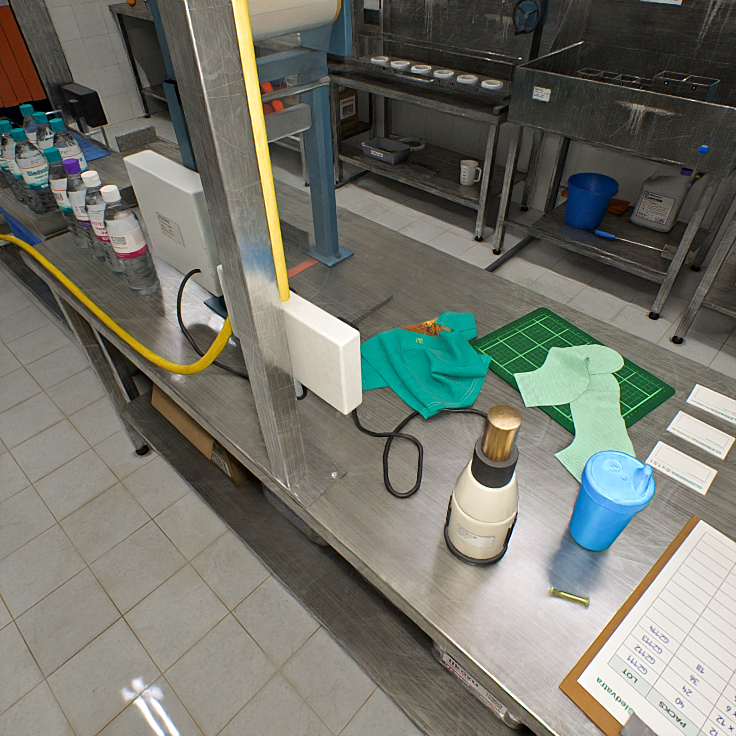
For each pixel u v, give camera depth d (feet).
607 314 7.694
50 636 4.510
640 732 1.752
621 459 2.074
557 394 2.904
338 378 1.846
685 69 7.344
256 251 1.654
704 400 2.865
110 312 3.560
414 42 9.992
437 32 9.565
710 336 7.291
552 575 2.171
